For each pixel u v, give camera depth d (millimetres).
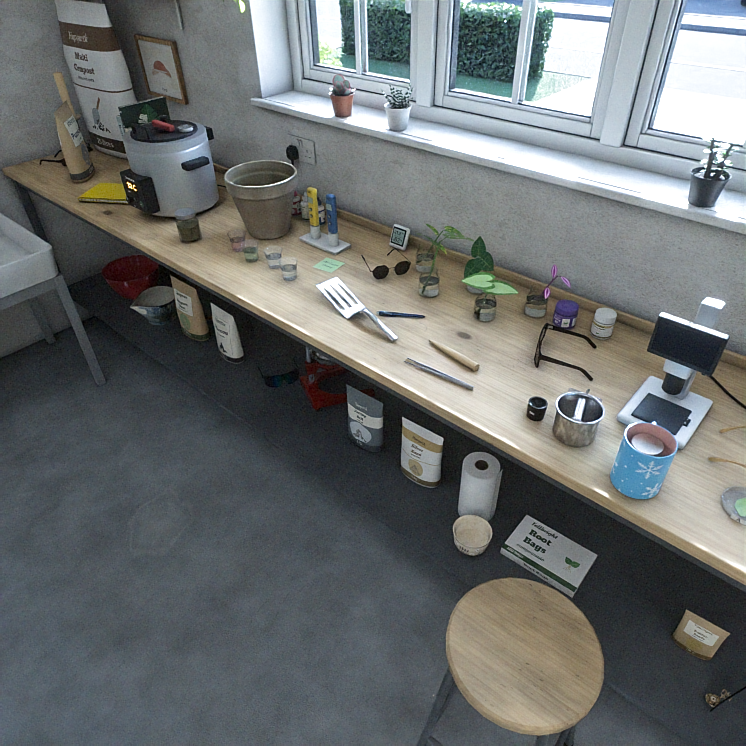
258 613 1940
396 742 1636
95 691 1758
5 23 2501
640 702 1471
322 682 1765
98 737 1660
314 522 2220
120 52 2486
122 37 2651
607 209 1532
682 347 1155
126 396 2810
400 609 1942
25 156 2767
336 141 2070
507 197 1715
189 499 2317
